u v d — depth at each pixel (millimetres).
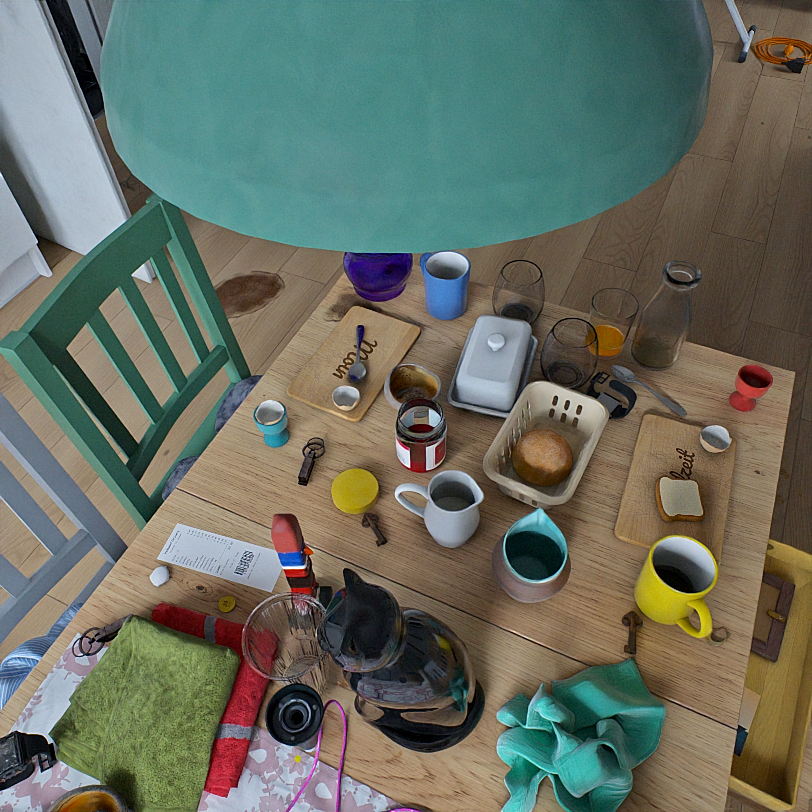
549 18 257
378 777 783
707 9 3742
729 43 3487
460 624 891
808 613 1180
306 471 1022
